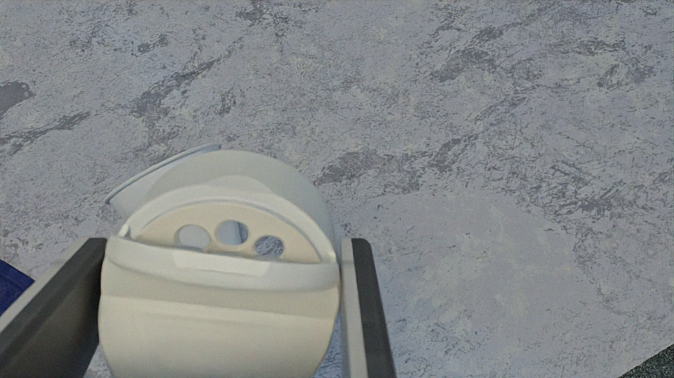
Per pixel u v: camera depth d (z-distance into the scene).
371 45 0.344
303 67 0.340
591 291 0.282
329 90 0.333
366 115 0.325
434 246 0.294
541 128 0.318
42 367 0.088
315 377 0.271
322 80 0.336
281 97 0.332
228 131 0.325
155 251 0.086
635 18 0.345
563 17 0.347
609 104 0.323
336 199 0.306
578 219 0.297
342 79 0.335
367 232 0.298
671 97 0.323
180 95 0.335
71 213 0.308
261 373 0.108
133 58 0.347
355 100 0.330
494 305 0.281
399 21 0.350
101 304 0.106
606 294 0.281
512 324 0.278
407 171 0.311
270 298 0.112
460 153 0.314
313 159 0.316
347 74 0.337
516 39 0.342
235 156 0.121
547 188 0.304
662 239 0.291
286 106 0.330
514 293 0.283
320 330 0.115
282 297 0.112
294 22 0.353
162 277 0.086
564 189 0.304
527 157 0.312
